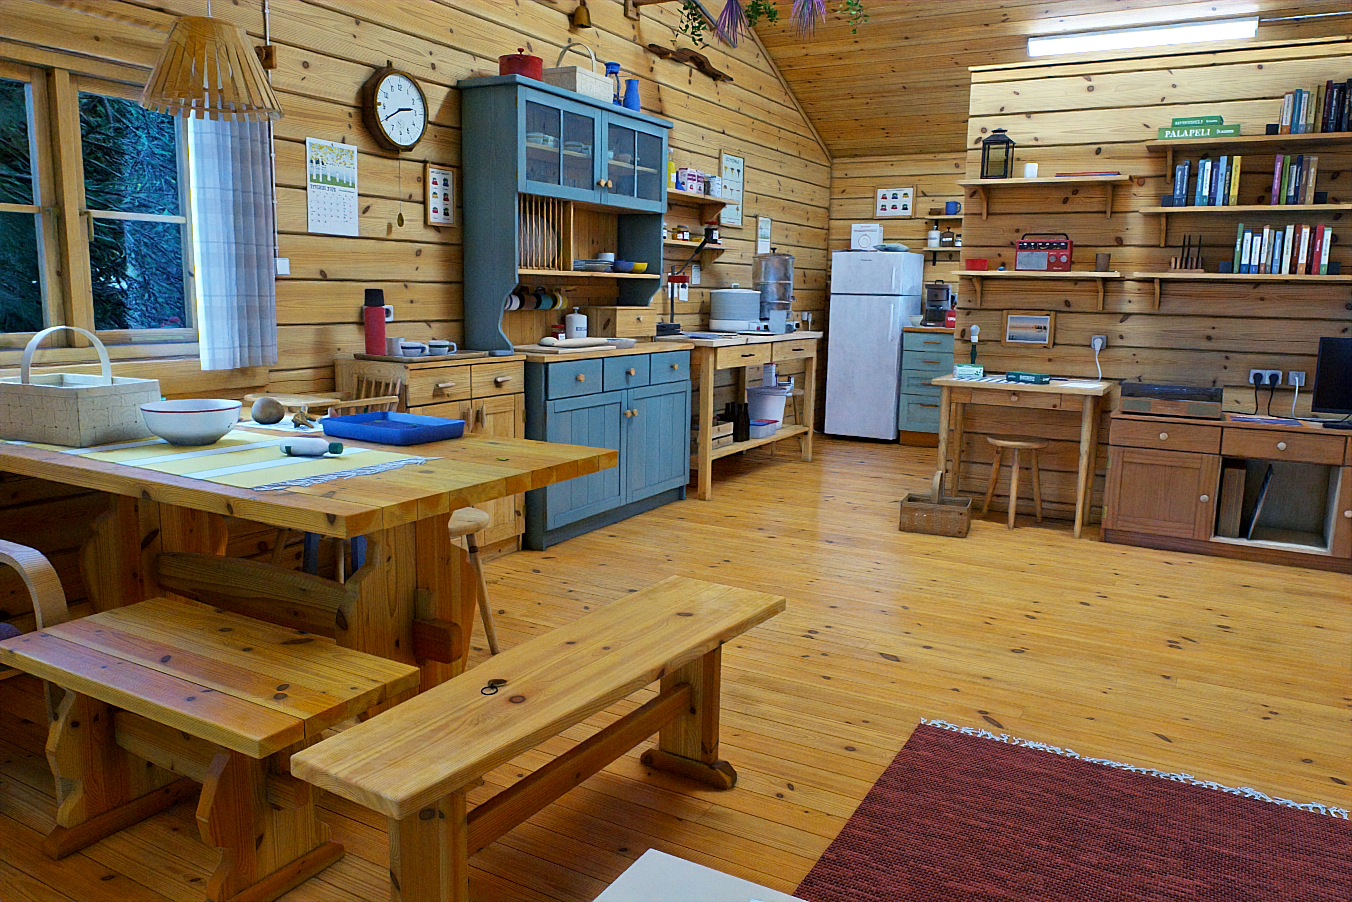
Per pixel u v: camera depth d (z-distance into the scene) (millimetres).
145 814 2139
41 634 1999
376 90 3801
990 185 5023
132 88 3094
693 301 6305
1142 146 4789
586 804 2244
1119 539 4701
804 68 6957
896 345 7434
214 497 2006
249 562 2710
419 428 2631
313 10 3592
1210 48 4587
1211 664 3176
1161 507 4569
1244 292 4662
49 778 2305
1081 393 4645
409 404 3658
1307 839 2141
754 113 6798
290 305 3633
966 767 2440
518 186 4193
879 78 6882
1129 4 5663
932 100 7008
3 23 2694
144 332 3208
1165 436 4488
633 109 5146
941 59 6528
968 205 5225
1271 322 4624
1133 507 4628
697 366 5395
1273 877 1998
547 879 1957
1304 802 2313
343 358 3824
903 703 2829
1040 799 2292
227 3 3292
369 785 1453
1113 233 4903
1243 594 3937
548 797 1902
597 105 4608
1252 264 4452
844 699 2850
